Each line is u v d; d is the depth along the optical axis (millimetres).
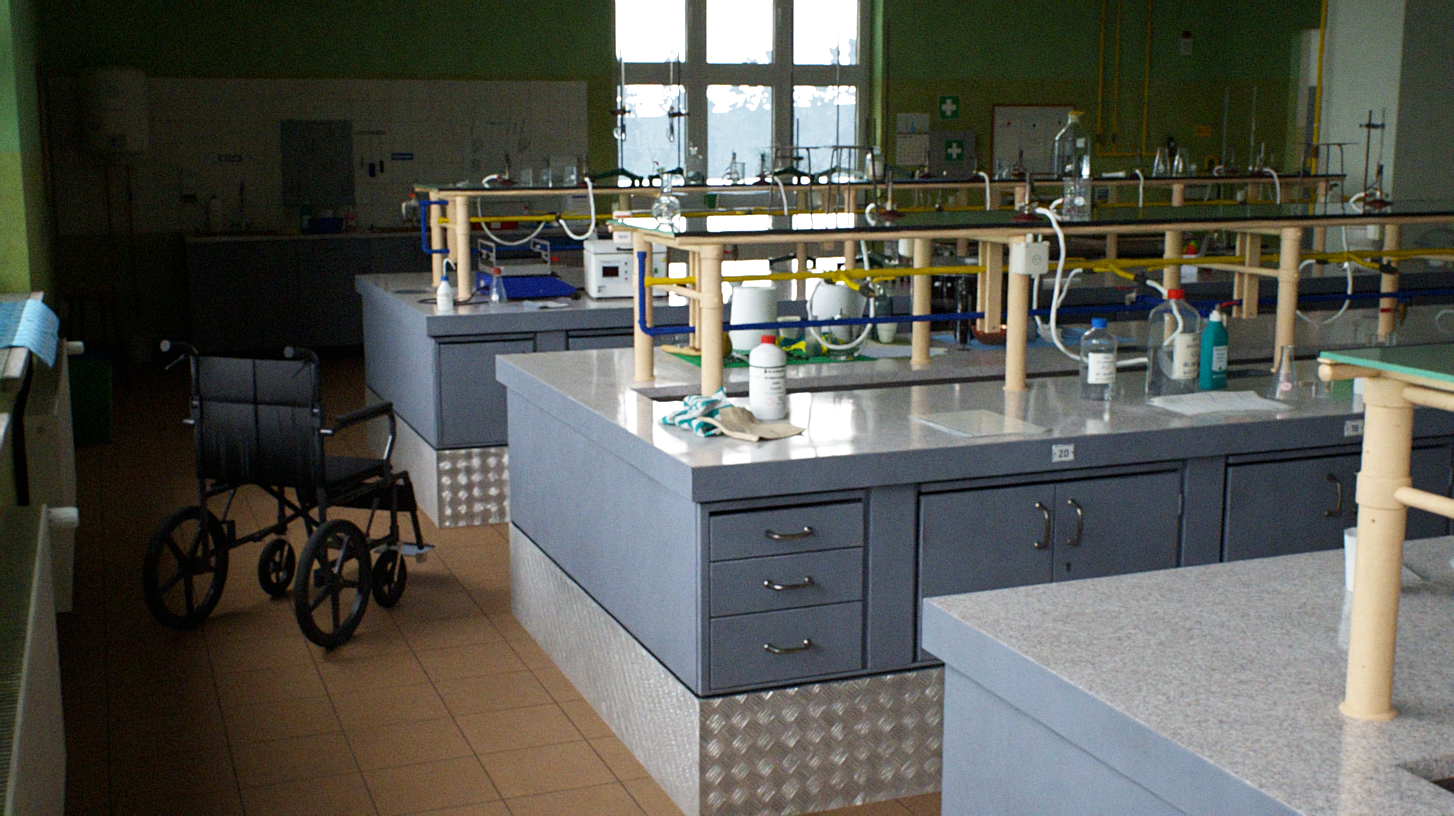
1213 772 1914
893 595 3846
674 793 3915
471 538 6423
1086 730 2163
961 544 3891
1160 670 2242
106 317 11280
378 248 11263
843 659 3825
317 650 5060
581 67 12204
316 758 4199
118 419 9024
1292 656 2300
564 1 12076
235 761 4180
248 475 5152
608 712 4410
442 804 3914
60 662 4951
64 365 5906
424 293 7238
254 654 5023
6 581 2976
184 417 9083
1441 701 2120
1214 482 4134
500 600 5587
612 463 4228
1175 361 4432
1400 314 5437
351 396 9774
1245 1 13977
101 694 4672
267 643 5129
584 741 4311
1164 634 2400
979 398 4458
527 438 5076
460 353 6499
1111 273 8149
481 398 6561
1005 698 2357
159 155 11229
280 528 5636
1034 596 2593
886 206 4873
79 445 8295
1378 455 2006
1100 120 13846
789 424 4009
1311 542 4282
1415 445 4357
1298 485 4235
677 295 7138
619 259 6958
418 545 5679
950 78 13333
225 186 11420
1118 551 4061
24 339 5048
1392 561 2023
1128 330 5912
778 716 3787
